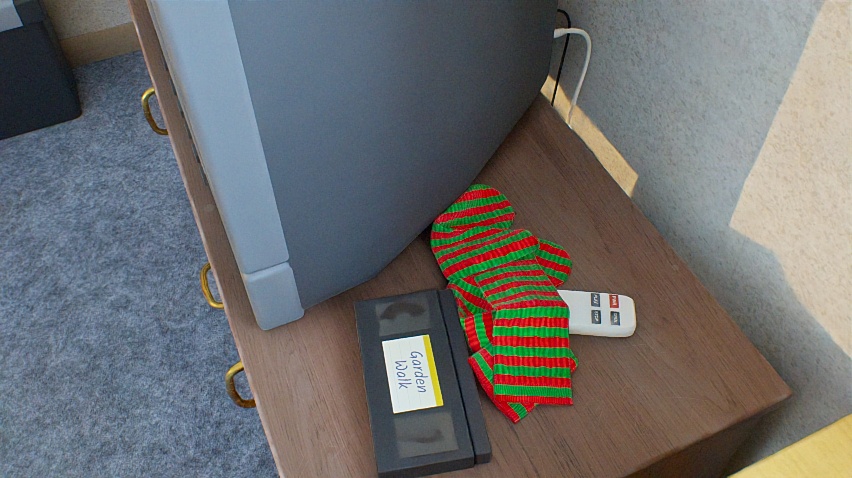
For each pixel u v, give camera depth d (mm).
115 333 1491
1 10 1629
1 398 1398
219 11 494
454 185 807
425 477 670
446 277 802
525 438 693
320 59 561
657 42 867
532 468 674
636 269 818
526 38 806
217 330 1492
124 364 1444
